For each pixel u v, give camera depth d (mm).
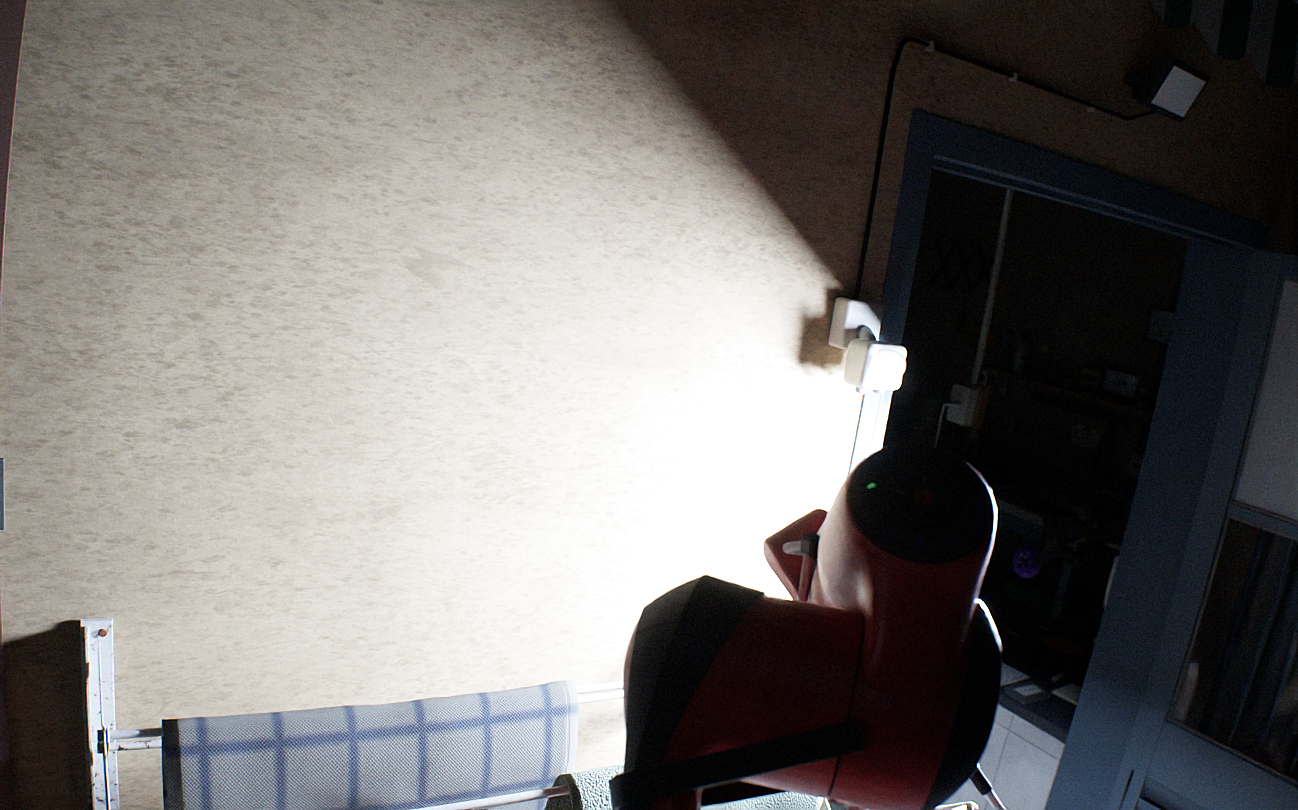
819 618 468
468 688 1121
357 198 937
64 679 883
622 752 1260
